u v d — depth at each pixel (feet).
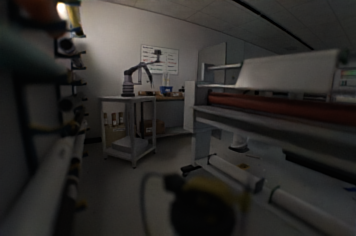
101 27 8.108
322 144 2.214
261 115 3.721
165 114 11.376
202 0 8.013
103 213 3.814
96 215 3.716
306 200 4.345
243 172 4.322
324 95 16.304
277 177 5.763
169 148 8.817
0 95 1.402
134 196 4.635
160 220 3.750
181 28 10.836
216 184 1.787
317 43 13.075
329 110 2.370
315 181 5.332
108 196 4.516
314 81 2.322
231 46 13.839
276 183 5.362
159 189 5.084
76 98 3.872
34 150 1.958
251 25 10.931
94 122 8.841
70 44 3.466
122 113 9.179
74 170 2.256
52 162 1.811
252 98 3.818
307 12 8.055
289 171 6.178
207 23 11.249
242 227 1.586
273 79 2.983
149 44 9.827
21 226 0.893
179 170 6.427
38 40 2.512
